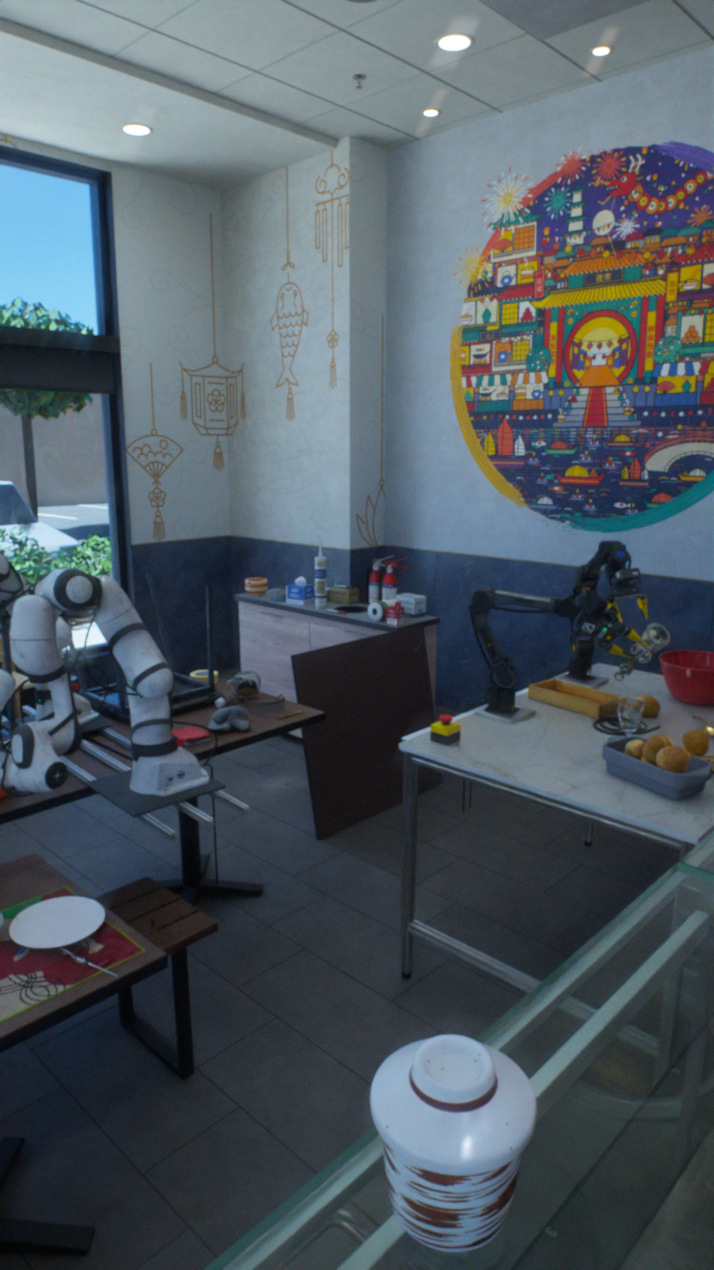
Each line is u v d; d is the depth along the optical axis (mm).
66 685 2085
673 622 4300
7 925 1733
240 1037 2410
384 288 5272
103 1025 2455
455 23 3528
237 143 4837
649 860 3456
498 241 4657
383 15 3464
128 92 4109
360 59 3873
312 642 4552
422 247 5033
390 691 3992
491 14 3449
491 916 3046
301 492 5665
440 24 3538
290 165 5225
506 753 2424
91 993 1521
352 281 5059
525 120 4412
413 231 5060
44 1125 2078
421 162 4931
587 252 4298
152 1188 1899
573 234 4335
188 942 2160
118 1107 2141
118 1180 1919
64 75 3902
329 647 3705
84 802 4029
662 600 4323
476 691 5304
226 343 5967
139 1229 1793
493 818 3861
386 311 5317
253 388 5839
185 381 5803
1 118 4405
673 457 4165
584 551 4610
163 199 5442
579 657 3135
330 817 3687
